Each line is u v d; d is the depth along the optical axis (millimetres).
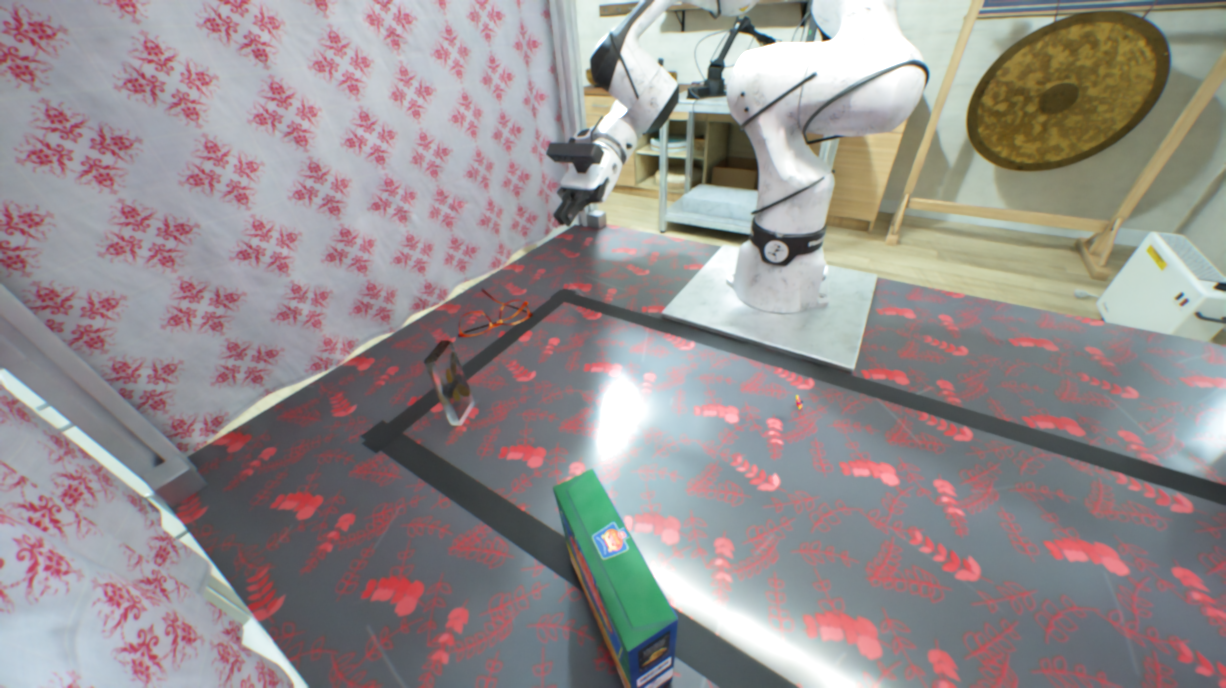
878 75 499
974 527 429
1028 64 2087
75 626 208
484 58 787
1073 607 369
